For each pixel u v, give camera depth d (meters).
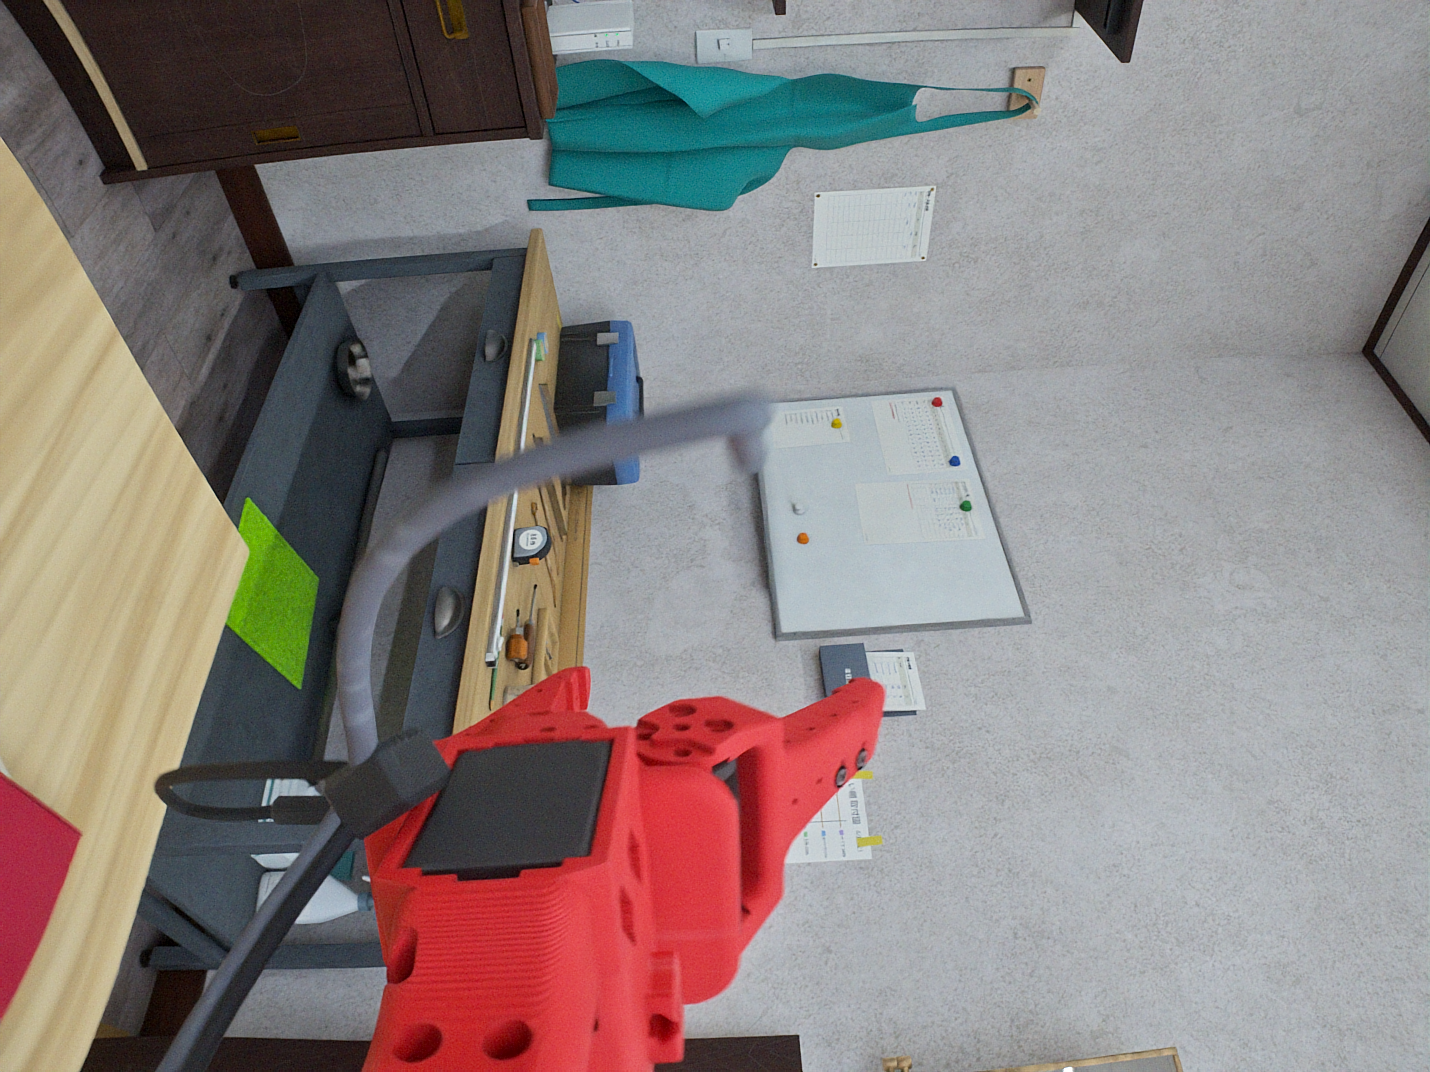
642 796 0.162
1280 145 2.265
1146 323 2.668
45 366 0.382
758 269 2.466
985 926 1.742
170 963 1.657
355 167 2.194
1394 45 2.086
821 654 2.105
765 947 1.735
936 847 1.845
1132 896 1.762
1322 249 2.500
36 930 0.337
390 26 1.558
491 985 0.106
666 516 2.448
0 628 0.348
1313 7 2.013
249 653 1.740
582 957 0.112
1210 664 2.089
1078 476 2.481
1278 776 1.903
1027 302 2.593
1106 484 2.458
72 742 0.384
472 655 1.437
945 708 2.045
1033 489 2.457
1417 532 2.308
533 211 2.309
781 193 2.311
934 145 2.239
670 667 2.142
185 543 0.488
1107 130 2.228
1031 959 1.698
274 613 1.843
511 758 0.145
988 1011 1.643
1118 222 2.419
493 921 0.111
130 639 0.433
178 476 0.485
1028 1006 1.644
